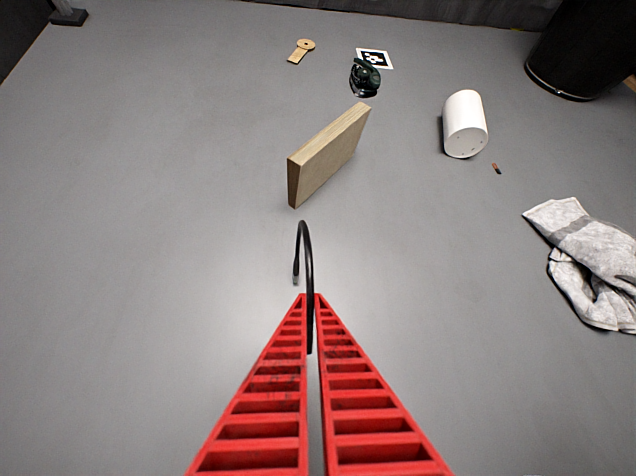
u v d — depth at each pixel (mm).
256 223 381
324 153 346
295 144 472
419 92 613
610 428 308
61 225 340
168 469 240
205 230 364
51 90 458
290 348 121
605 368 343
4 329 276
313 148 325
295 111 518
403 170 476
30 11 1215
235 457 78
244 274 340
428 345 327
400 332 330
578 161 562
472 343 336
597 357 349
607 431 306
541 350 343
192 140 444
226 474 70
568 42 614
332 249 376
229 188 405
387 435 82
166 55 553
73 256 323
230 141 454
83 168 387
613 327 351
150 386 269
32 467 229
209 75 538
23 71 472
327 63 622
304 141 479
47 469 230
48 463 232
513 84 694
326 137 338
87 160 395
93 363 272
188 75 529
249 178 420
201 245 352
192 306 313
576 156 570
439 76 663
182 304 312
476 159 519
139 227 353
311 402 281
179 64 543
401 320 338
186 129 454
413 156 499
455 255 399
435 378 309
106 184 379
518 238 433
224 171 420
